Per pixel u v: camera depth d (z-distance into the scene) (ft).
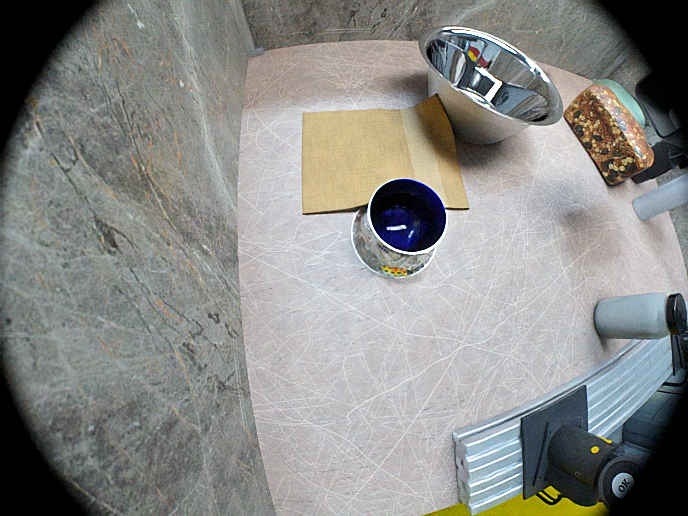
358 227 1.000
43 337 0.183
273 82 1.270
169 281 0.516
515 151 1.185
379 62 1.341
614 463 0.351
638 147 0.850
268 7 1.058
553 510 1.163
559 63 1.480
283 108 1.208
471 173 1.126
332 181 1.074
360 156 1.114
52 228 0.218
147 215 0.456
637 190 1.203
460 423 0.834
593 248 1.048
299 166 1.107
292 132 1.162
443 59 1.099
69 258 0.249
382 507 0.738
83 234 0.280
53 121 0.196
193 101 0.668
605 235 1.074
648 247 1.075
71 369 0.218
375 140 1.137
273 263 0.985
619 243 1.066
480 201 1.086
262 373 0.874
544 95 0.916
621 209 1.136
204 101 0.749
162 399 0.402
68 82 0.205
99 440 0.222
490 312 0.952
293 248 1.004
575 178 1.167
